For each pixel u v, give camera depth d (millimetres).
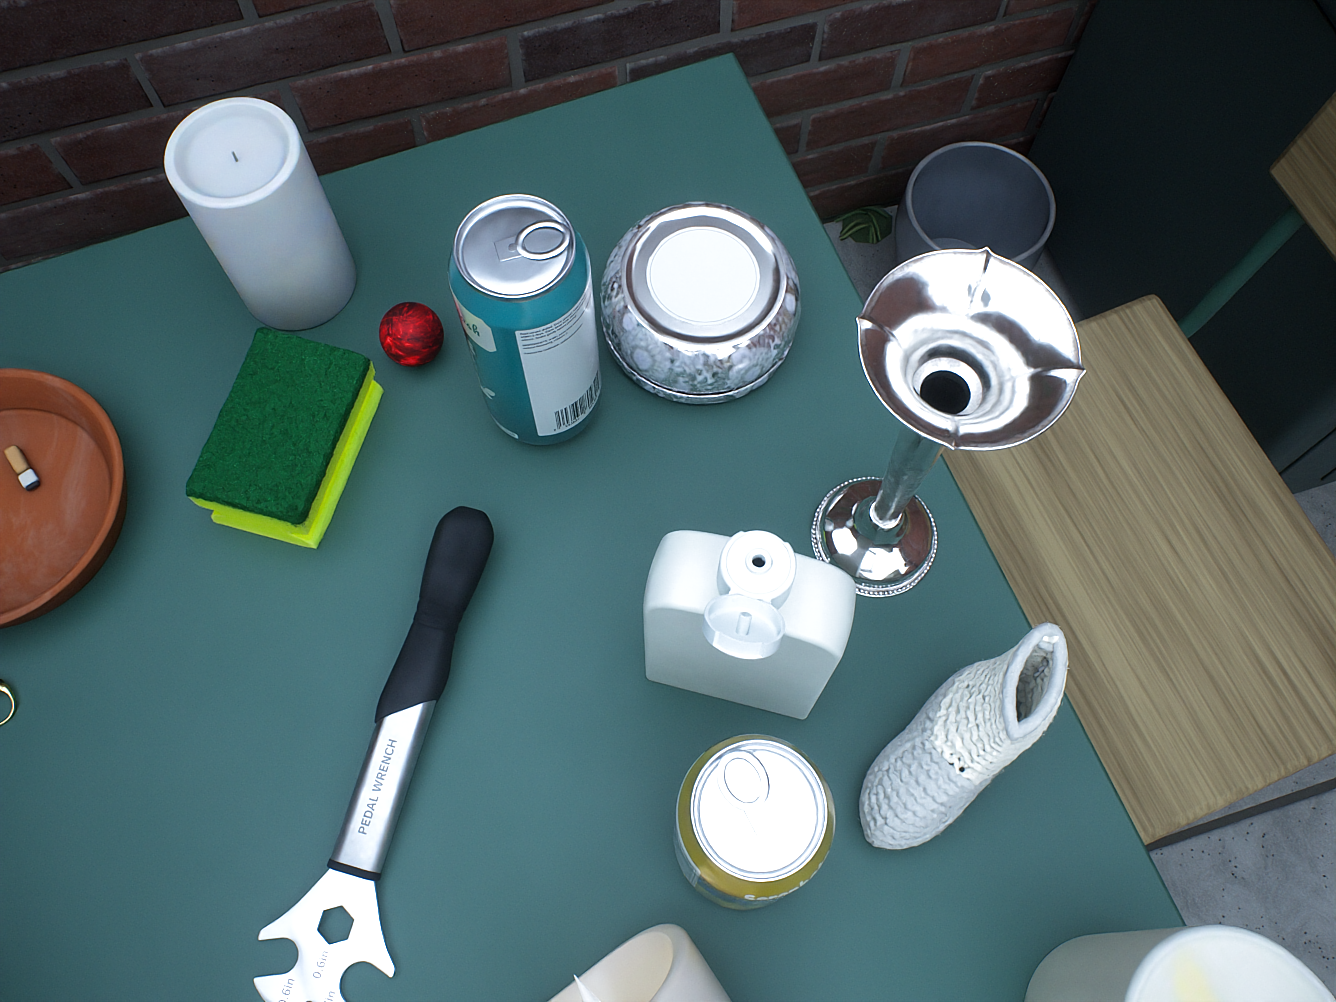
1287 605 882
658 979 502
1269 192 1081
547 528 613
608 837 553
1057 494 916
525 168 701
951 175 1446
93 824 554
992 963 533
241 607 596
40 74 981
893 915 541
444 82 1123
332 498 611
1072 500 914
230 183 563
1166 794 828
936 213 1496
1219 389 954
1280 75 1026
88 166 1083
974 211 1490
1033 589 886
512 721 574
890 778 534
